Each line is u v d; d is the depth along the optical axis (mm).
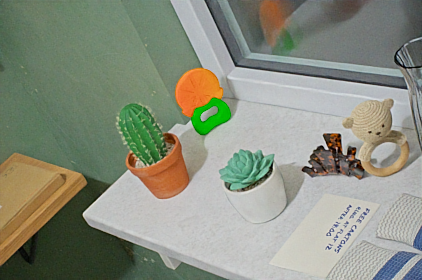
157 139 1328
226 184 1234
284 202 1229
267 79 1437
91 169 1968
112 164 1866
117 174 1885
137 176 1342
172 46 1480
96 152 1881
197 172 1397
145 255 2109
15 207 1676
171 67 1486
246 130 1436
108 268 2152
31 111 1934
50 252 2028
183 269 2002
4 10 1714
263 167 1202
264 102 1472
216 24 1466
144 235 1320
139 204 1391
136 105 1310
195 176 1390
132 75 1536
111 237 2144
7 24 1749
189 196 1353
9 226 1646
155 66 1462
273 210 1215
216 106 1465
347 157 1225
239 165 1194
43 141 1968
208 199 1327
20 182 1746
